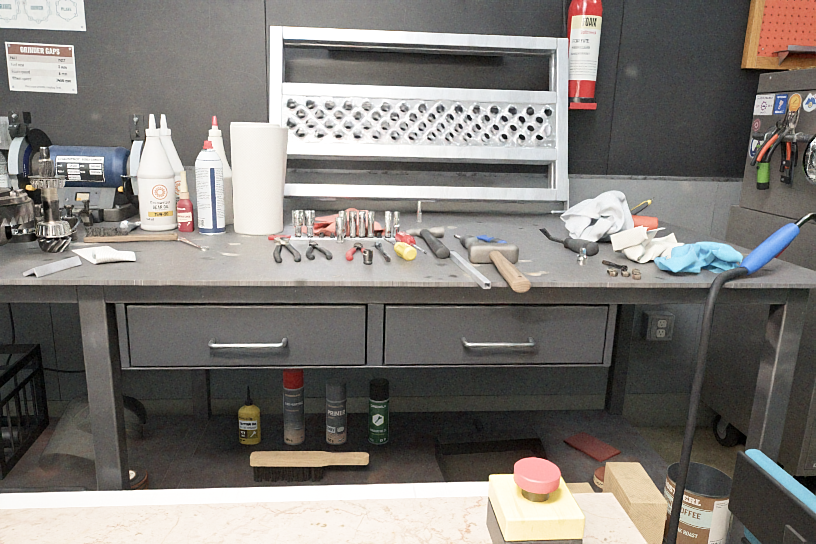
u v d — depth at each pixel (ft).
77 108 6.812
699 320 8.077
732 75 7.344
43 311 7.317
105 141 6.920
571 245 4.920
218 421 6.844
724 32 7.215
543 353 4.256
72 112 6.818
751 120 7.495
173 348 4.022
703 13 7.143
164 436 6.494
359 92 6.326
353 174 7.242
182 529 1.885
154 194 5.208
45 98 6.760
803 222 4.378
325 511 1.991
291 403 6.289
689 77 7.306
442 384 7.983
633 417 8.339
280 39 6.255
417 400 8.007
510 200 6.526
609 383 7.258
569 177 7.466
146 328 3.975
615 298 4.211
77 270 3.920
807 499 3.148
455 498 2.079
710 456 7.693
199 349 4.039
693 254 4.197
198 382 6.729
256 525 1.913
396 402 7.988
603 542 1.881
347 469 5.981
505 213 7.511
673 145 7.486
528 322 4.191
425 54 6.989
